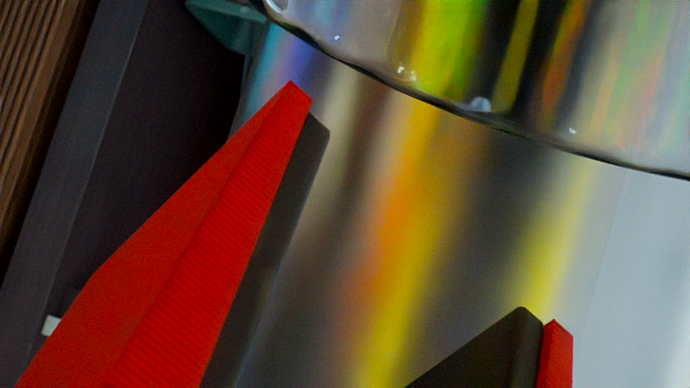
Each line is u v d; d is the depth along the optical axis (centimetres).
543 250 15.0
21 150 232.0
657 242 15.5
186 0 234.1
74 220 223.8
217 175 6.5
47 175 226.5
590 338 15.1
